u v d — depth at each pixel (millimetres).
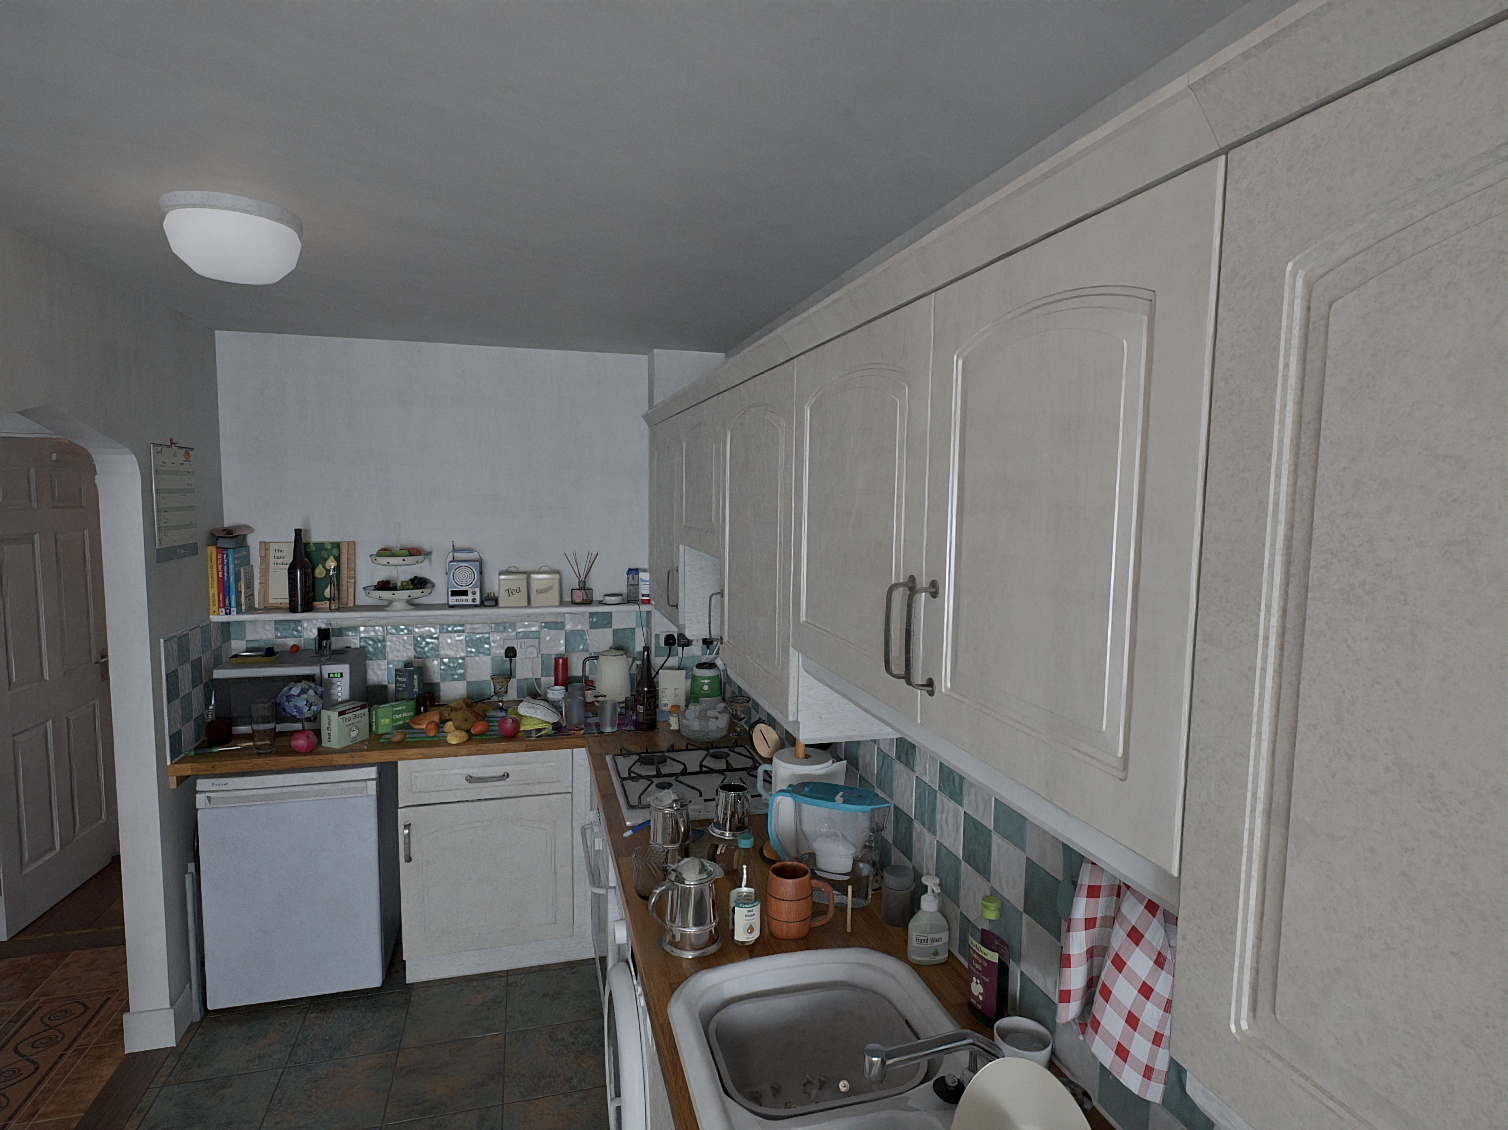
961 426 990
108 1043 2654
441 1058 2605
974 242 909
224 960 2763
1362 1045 515
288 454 3202
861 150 1386
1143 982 1013
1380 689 501
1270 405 573
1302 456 554
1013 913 1431
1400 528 489
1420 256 476
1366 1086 515
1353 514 516
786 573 1637
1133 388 706
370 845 2854
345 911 2853
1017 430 866
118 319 2356
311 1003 2873
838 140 1348
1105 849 777
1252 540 588
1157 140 645
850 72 1129
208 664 2975
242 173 1528
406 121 1300
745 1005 1487
